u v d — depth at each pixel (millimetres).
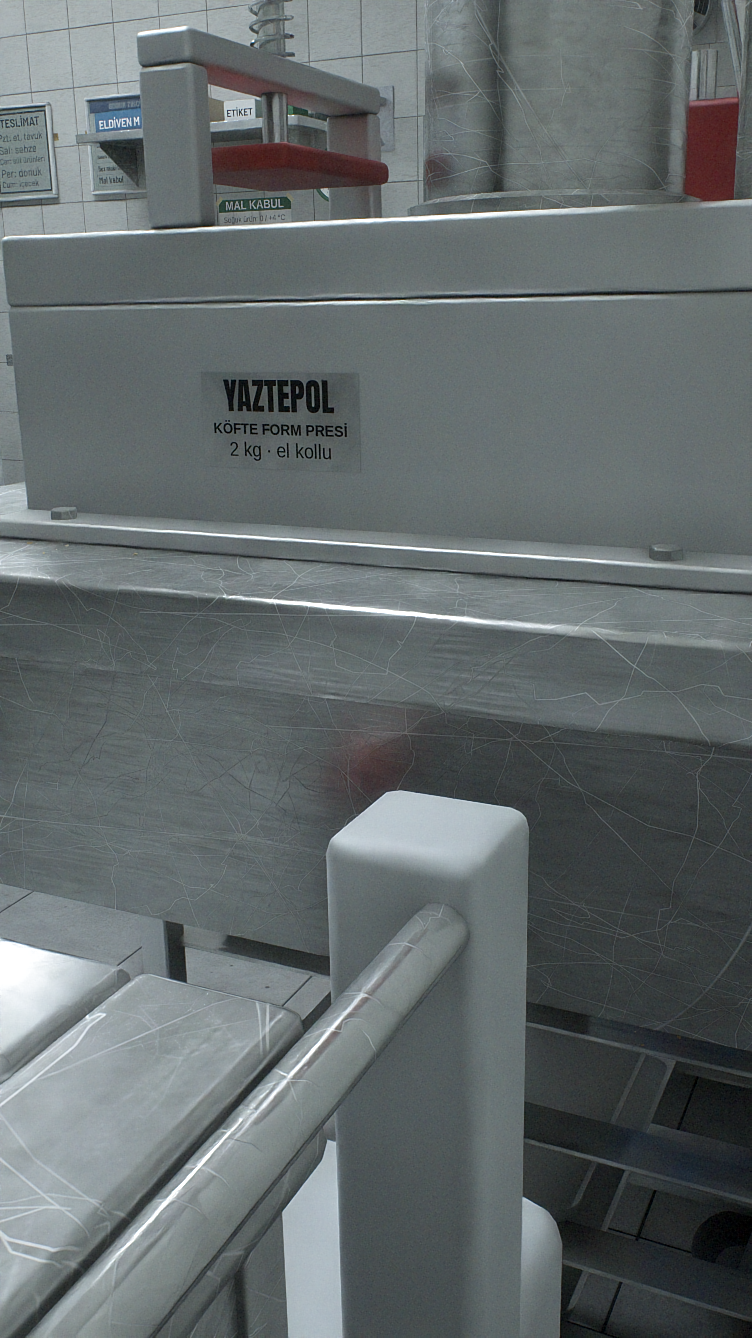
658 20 547
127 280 610
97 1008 181
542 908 556
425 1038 217
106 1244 139
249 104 4192
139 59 578
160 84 576
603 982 553
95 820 656
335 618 491
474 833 215
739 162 566
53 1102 159
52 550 612
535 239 520
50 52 4678
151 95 580
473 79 558
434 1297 232
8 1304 128
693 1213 1440
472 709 476
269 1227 171
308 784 592
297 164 615
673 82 562
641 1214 1440
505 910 217
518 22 540
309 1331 271
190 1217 138
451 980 211
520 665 463
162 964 949
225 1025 175
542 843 547
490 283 534
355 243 555
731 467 511
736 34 859
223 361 599
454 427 558
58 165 4795
